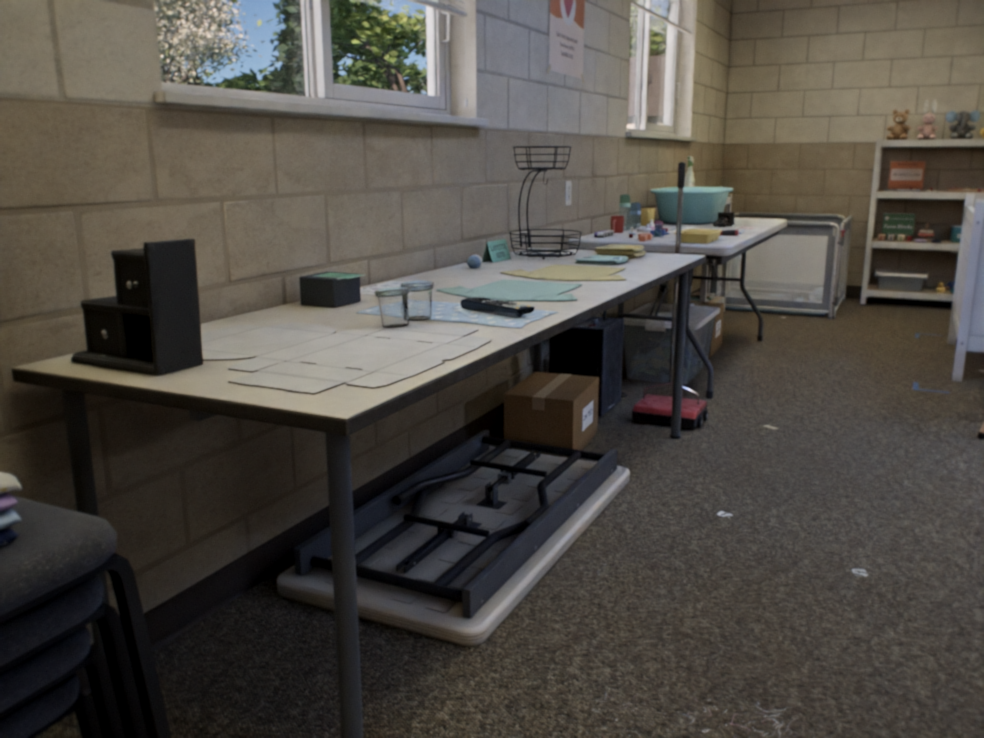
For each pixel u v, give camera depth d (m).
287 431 2.362
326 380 1.464
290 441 2.378
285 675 1.896
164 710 1.132
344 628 1.421
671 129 6.020
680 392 3.430
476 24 3.095
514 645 2.010
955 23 6.251
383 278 2.717
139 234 1.843
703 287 5.646
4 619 0.908
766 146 6.999
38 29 1.588
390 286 2.558
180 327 1.535
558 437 3.221
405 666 1.928
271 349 1.703
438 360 1.604
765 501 2.846
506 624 2.101
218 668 1.924
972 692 1.826
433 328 1.908
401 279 2.710
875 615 2.135
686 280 3.324
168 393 1.410
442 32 3.095
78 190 1.697
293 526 2.425
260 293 2.207
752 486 2.976
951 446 3.379
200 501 2.088
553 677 1.885
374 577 2.189
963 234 5.055
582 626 2.090
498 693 1.829
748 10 6.840
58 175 1.654
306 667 1.926
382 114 2.555
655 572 2.361
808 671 1.903
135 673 1.113
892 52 6.465
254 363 1.587
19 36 1.557
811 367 4.661
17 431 1.633
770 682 1.864
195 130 1.955
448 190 3.034
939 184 6.516
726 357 4.903
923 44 6.368
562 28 3.803
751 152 7.060
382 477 2.824
